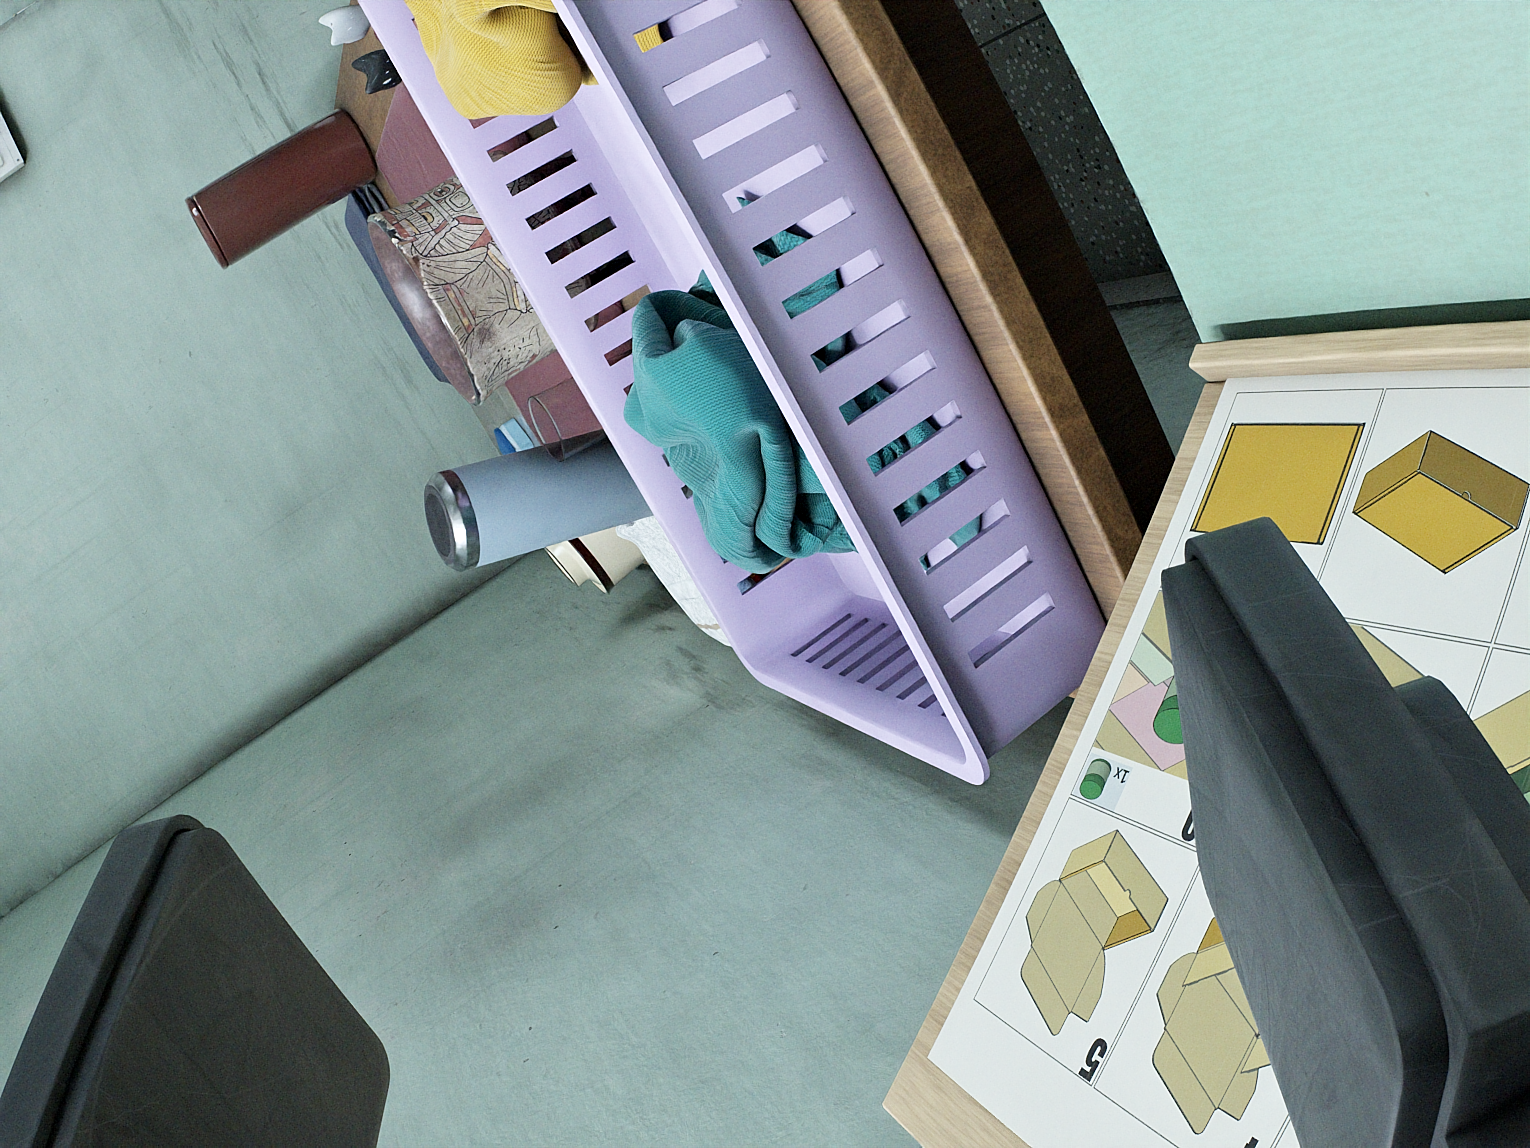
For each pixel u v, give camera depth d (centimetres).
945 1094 44.6
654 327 69.8
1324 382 43.1
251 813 163.6
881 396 68.2
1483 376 36.0
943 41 59.2
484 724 142.4
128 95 190.2
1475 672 32.2
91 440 195.3
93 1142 5.9
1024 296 57.1
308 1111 8.2
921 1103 45.5
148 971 7.0
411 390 215.6
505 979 83.5
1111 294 167.7
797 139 55.3
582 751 117.3
